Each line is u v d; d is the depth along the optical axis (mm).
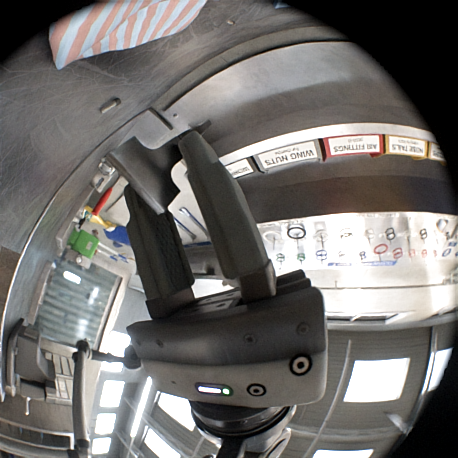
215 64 161
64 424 1106
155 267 78
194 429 4046
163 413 5168
